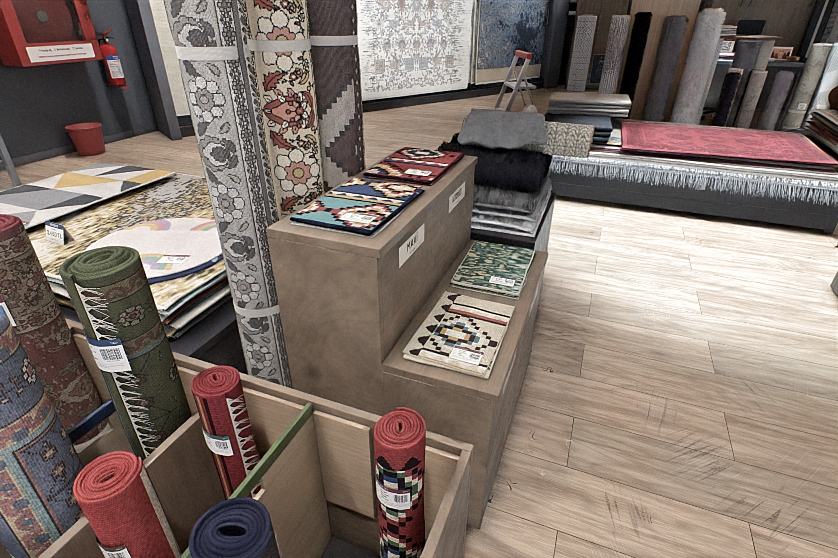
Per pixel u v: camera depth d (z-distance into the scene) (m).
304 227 1.040
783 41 6.000
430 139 4.973
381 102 6.341
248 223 1.147
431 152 1.524
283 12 1.133
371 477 0.994
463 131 1.832
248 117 1.052
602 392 1.701
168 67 5.050
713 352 1.904
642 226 3.007
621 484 1.372
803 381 1.758
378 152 4.513
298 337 1.163
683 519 1.279
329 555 1.150
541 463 1.434
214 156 1.059
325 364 1.173
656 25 3.889
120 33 4.671
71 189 2.159
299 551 1.032
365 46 5.935
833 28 5.228
